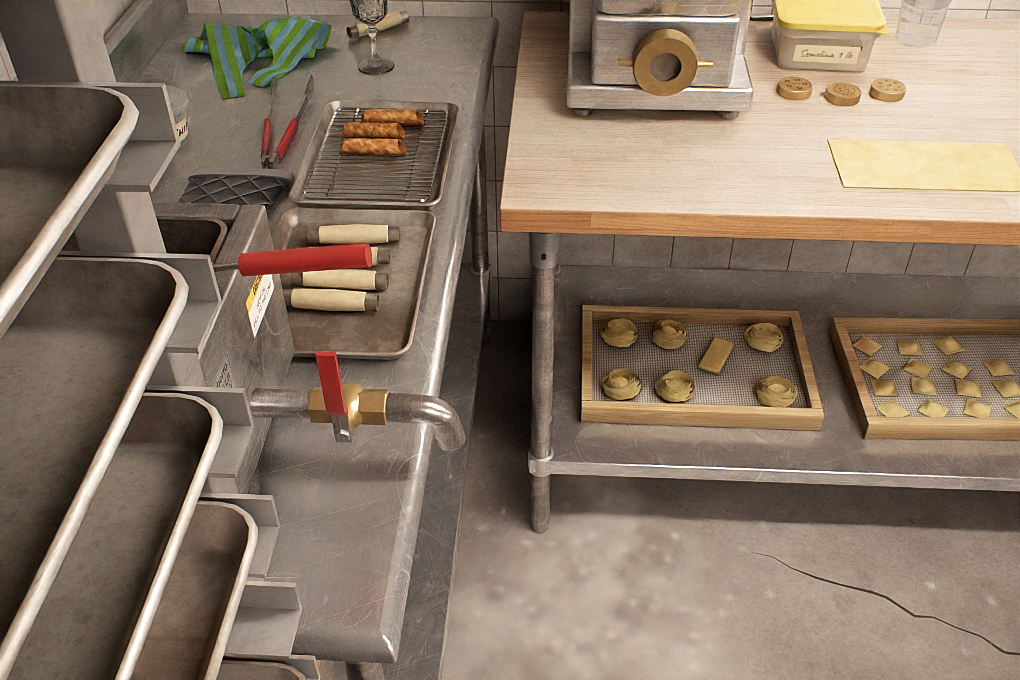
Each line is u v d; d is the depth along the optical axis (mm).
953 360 2201
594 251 2562
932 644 1976
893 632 1997
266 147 1665
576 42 1800
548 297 1739
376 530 1091
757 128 1741
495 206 2488
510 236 2546
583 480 2305
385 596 1028
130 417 337
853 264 2541
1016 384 2143
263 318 1114
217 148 1708
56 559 292
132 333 403
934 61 1930
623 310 2303
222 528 504
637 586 2086
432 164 1659
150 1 1958
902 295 2406
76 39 352
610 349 2246
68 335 402
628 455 2027
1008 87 1847
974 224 1527
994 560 2125
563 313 2368
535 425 1959
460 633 2006
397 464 1163
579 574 2110
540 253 1670
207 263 406
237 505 511
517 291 2664
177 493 438
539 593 2075
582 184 1611
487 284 2454
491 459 2356
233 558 502
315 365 1293
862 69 1907
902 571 2107
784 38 1950
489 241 2560
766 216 1541
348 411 1061
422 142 1676
